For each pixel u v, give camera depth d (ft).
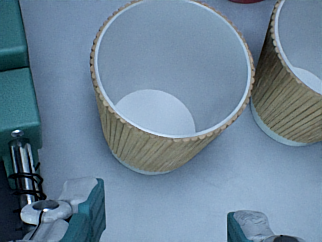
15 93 0.939
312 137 1.567
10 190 1.488
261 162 1.644
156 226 1.541
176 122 1.644
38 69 1.664
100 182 0.702
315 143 1.686
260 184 1.619
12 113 0.926
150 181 1.584
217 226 1.561
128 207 1.550
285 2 1.428
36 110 0.934
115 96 1.604
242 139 1.662
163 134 1.242
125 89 1.625
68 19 1.735
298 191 1.626
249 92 1.305
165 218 1.552
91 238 0.643
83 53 1.700
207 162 1.624
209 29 1.412
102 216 0.711
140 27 1.428
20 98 0.936
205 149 1.637
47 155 1.575
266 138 1.673
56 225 0.579
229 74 1.421
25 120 0.924
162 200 1.568
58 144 1.590
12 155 0.946
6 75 0.948
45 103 1.629
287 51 1.689
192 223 1.556
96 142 1.605
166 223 1.547
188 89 1.611
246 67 1.334
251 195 1.604
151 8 1.383
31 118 0.926
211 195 1.590
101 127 1.623
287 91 1.397
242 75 1.352
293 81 1.350
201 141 1.290
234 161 1.635
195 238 1.542
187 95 1.631
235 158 1.639
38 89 1.642
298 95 1.379
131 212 1.546
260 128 1.682
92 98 1.652
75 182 0.690
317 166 1.660
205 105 1.568
